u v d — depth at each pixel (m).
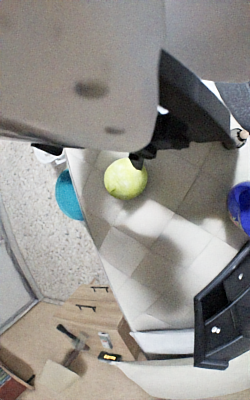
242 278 0.279
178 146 0.070
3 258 1.302
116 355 0.613
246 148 0.292
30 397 0.256
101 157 0.403
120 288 0.463
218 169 0.324
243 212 0.314
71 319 0.692
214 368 0.164
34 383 0.396
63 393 0.363
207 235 0.357
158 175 0.369
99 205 0.429
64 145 0.062
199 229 0.361
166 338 0.372
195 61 0.067
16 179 1.307
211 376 0.178
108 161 0.399
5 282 1.217
